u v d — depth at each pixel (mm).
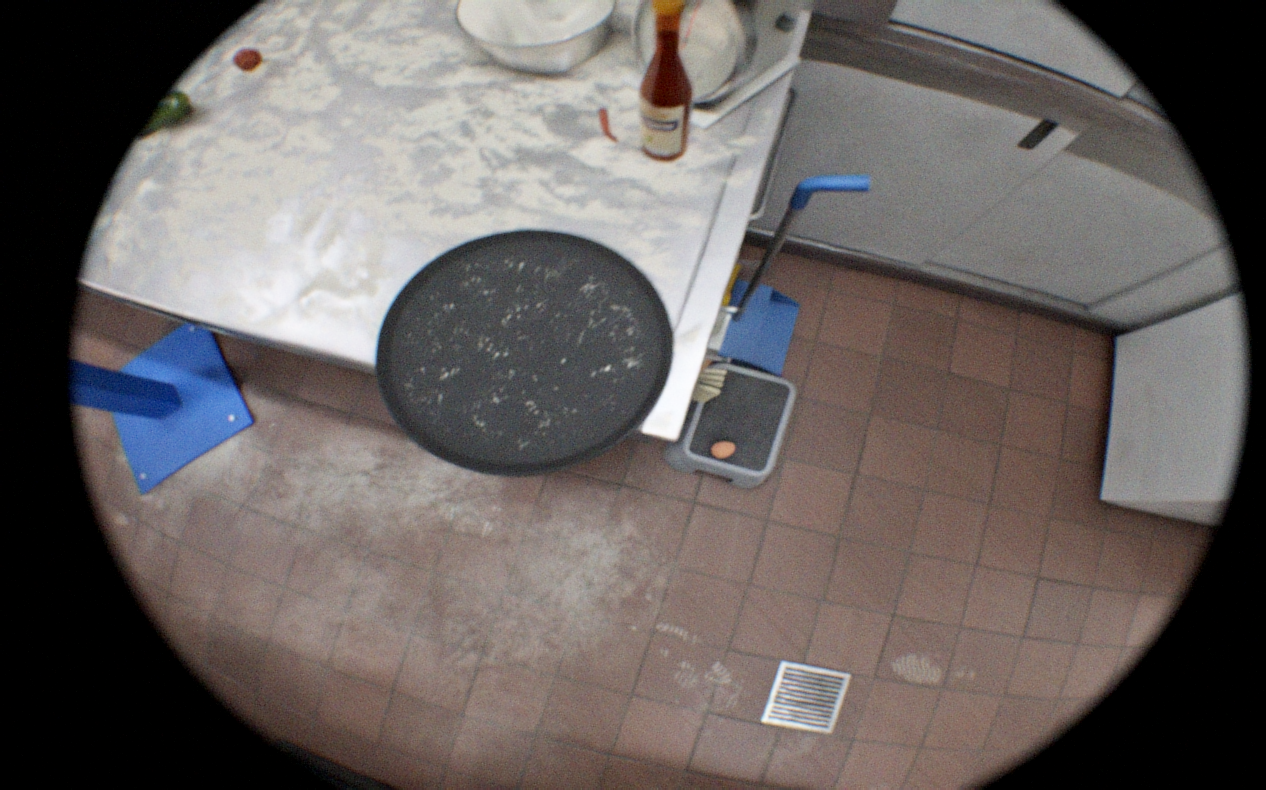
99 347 1492
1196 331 1119
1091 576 1323
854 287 1548
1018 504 1380
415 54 674
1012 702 1234
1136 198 916
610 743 1220
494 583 1326
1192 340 1129
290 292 578
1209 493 943
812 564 1342
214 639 1262
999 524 1367
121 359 1481
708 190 612
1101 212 1001
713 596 1321
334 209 606
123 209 616
